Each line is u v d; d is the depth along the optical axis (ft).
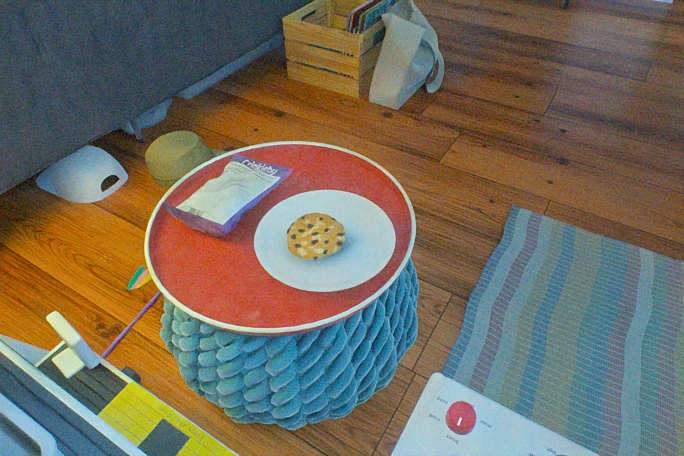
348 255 2.095
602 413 2.663
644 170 4.315
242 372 2.050
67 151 3.691
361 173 2.562
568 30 6.684
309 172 2.570
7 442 1.138
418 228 3.778
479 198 4.042
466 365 2.873
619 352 2.943
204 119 4.999
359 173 2.562
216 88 5.495
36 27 3.150
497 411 1.863
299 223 2.135
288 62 5.521
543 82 5.559
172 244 2.179
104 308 3.225
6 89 3.136
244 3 4.747
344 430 2.615
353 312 1.856
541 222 3.787
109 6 3.542
